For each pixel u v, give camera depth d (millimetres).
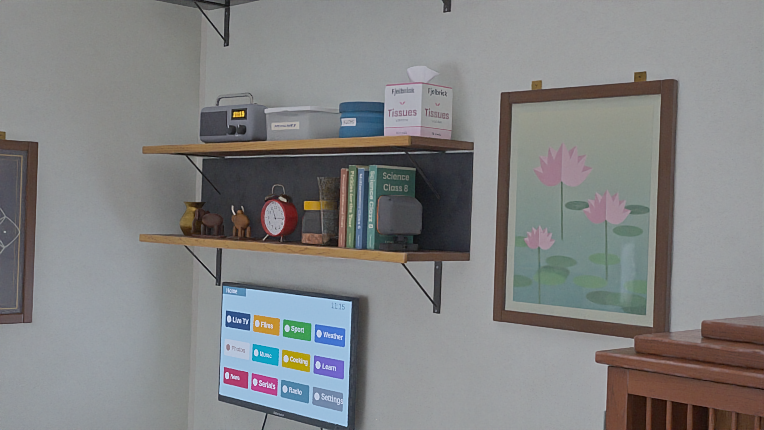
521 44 2358
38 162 2917
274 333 2876
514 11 2375
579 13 2246
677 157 2069
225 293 3046
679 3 2075
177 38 3218
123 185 3102
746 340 1735
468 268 2456
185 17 3236
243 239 2837
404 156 2607
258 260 3039
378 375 2666
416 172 2576
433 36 2556
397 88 2401
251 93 3082
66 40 2966
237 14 3141
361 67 2740
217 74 3209
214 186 3155
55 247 2958
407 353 2594
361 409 2709
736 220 1977
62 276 2975
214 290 3194
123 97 3095
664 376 1718
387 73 2669
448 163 2499
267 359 2896
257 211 3035
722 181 1999
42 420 2945
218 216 2963
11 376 2879
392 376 2630
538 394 2300
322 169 2832
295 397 2804
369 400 2688
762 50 1949
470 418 2441
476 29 2456
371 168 2447
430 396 2534
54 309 2961
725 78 2000
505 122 2357
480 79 2443
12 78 2860
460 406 2464
